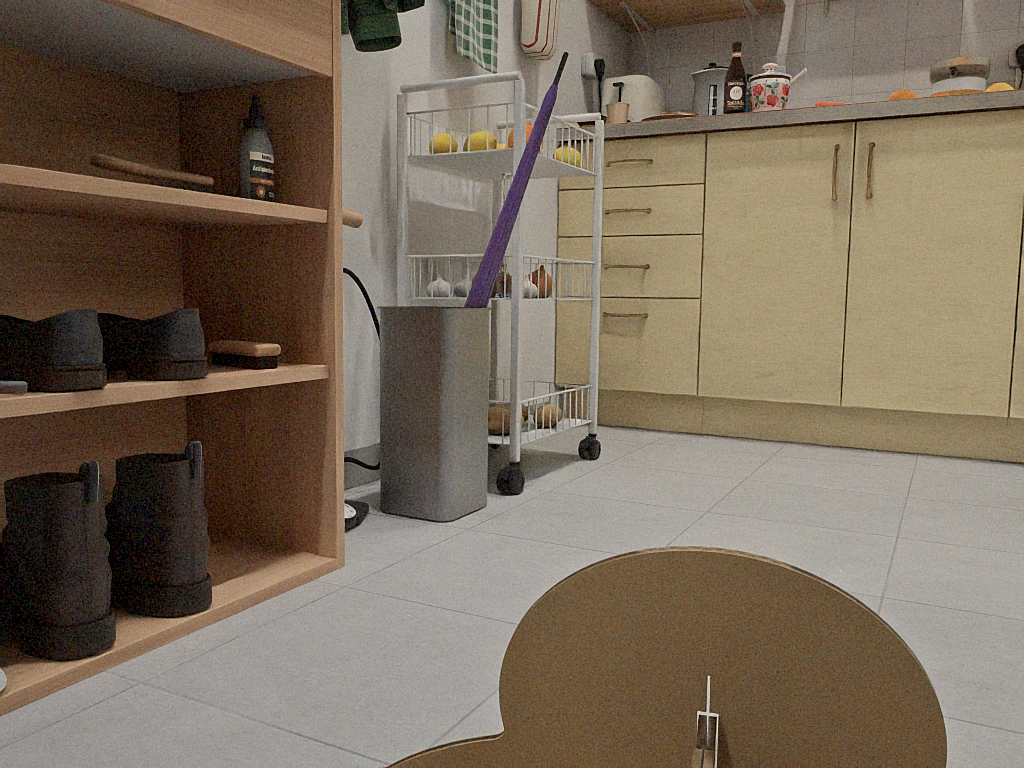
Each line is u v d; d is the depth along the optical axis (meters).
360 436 1.775
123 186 0.898
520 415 1.724
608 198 2.488
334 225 1.186
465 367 1.508
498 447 2.214
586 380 2.569
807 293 2.252
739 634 0.239
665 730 0.260
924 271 2.118
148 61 1.118
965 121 2.050
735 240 2.328
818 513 1.598
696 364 2.407
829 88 2.713
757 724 0.250
